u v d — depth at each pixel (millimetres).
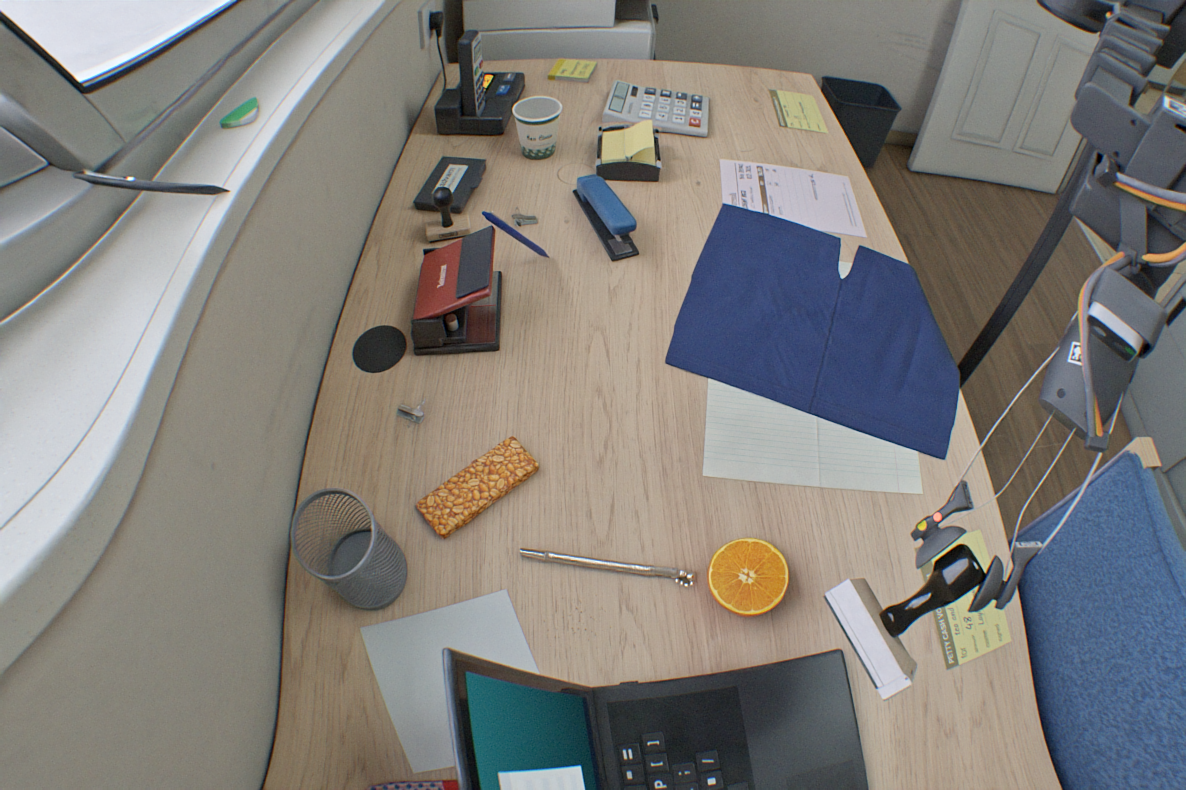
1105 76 298
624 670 471
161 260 332
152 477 295
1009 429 1564
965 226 2128
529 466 568
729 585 498
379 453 571
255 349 477
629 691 446
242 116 445
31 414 246
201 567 339
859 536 566
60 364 268
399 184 830
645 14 1191
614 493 575
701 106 988
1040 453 1519
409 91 920
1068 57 1788
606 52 1144
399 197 812
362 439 578
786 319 727
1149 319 244
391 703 418
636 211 827
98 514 227
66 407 251
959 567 317
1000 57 1832
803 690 454
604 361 669
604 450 603
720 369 673
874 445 632
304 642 435
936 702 456
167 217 362
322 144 601
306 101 485
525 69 1070
